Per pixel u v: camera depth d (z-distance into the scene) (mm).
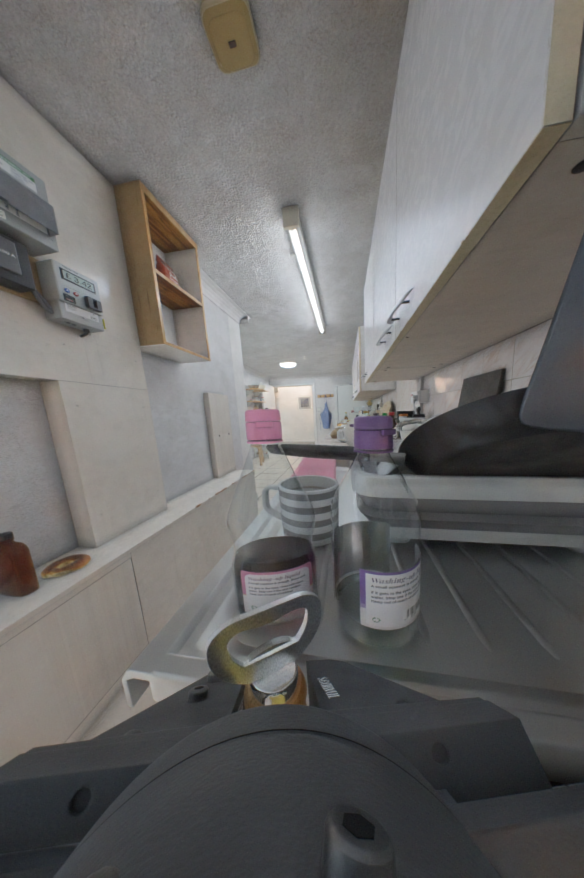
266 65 641
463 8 263
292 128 785
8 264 589
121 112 728
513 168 196
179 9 549
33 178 627
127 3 538
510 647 173
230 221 1151
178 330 1379
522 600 214
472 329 600
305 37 597
